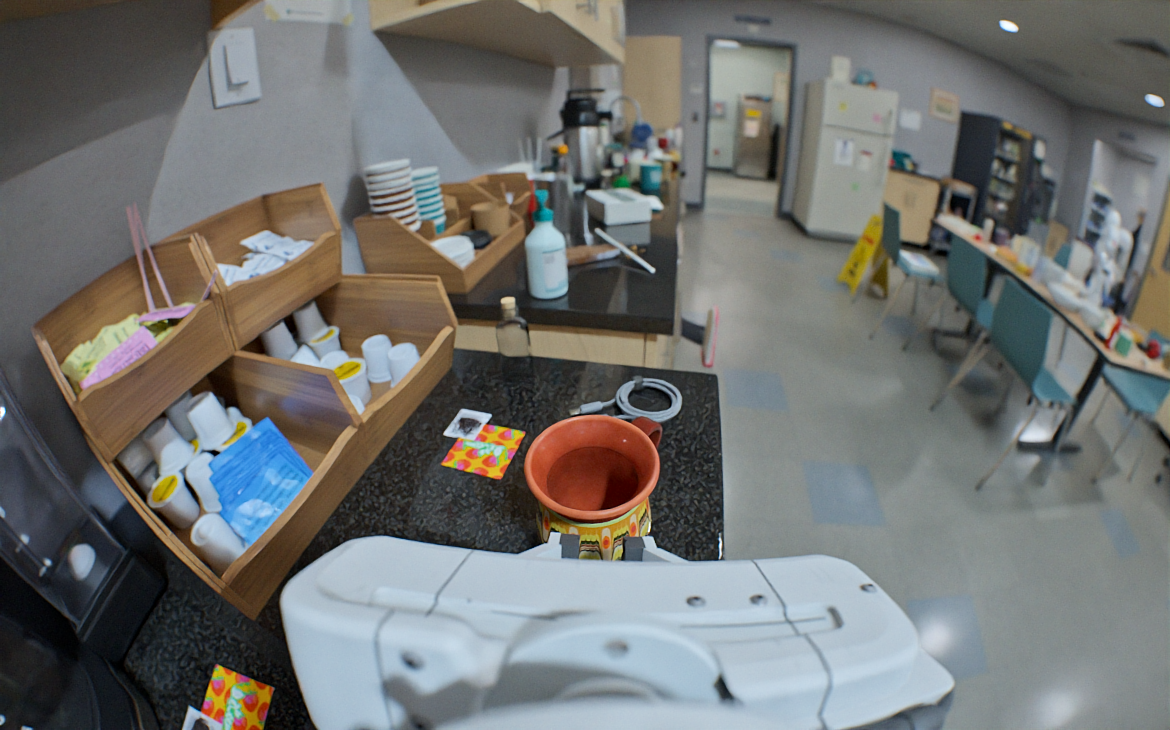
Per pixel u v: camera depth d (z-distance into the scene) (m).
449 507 0.339
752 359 2.086
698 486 0.348
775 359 2.077
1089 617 0.531
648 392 0.462
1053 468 1.155
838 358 2.056
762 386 1.892
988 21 1.642
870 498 1.285
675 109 3.675
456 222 0.870
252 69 0.399
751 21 3.383
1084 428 1.282
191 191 0.373
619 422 0.272
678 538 0.305
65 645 0.110
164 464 0.282
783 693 0.070
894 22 2.815
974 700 0.575
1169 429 0.815
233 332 0.328
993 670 0.619
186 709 0.148
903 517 1.188
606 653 0.081
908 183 3.415
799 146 4.049
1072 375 1.700
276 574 0.255
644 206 1.038
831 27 3.140
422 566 0.125
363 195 0.721
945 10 1.920
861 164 3.339
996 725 0.467
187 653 0.188
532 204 1.191
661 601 0.113
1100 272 0.771
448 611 0.104
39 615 0.100
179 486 0.277
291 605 0.078
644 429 0.278
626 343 0.661
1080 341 2.072
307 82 0.514
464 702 0.072
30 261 0.162
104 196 0.246
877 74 3.264
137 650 0.169
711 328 1.935
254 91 0.418
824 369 1.978
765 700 0.070
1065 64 1.365
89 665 0.112
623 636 0.080
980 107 2.919
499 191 0.992
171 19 0.236
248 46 0.375
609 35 1.270
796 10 3.156
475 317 0.689
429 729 0.071
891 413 1.653
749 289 2.825
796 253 3.503
